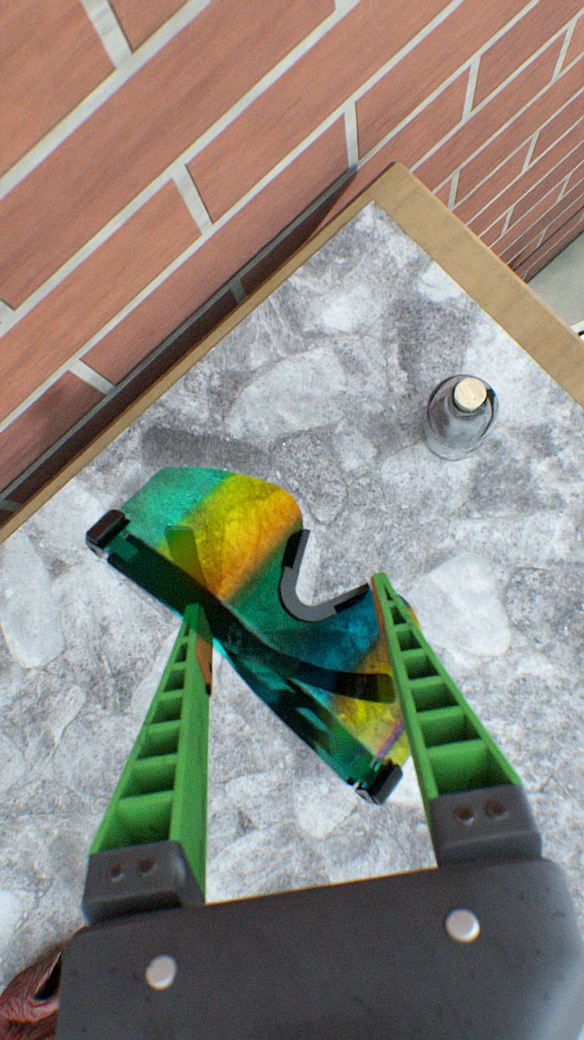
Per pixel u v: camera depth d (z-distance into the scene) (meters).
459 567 0.492
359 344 0.512
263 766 0.496
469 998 0.138
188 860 0.184
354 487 0.504
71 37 0.290
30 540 0.526
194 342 0.578
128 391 0.563
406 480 0.501
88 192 0.364
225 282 0.537
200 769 0.215
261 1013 0.142
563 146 0.864
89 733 0.510
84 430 0.562
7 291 0.379
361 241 0.518
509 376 0.499
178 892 0.172
